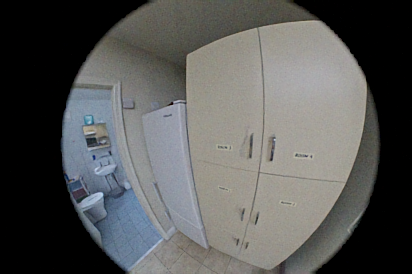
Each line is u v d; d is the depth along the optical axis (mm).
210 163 493
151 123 620
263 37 235
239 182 437
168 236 950
